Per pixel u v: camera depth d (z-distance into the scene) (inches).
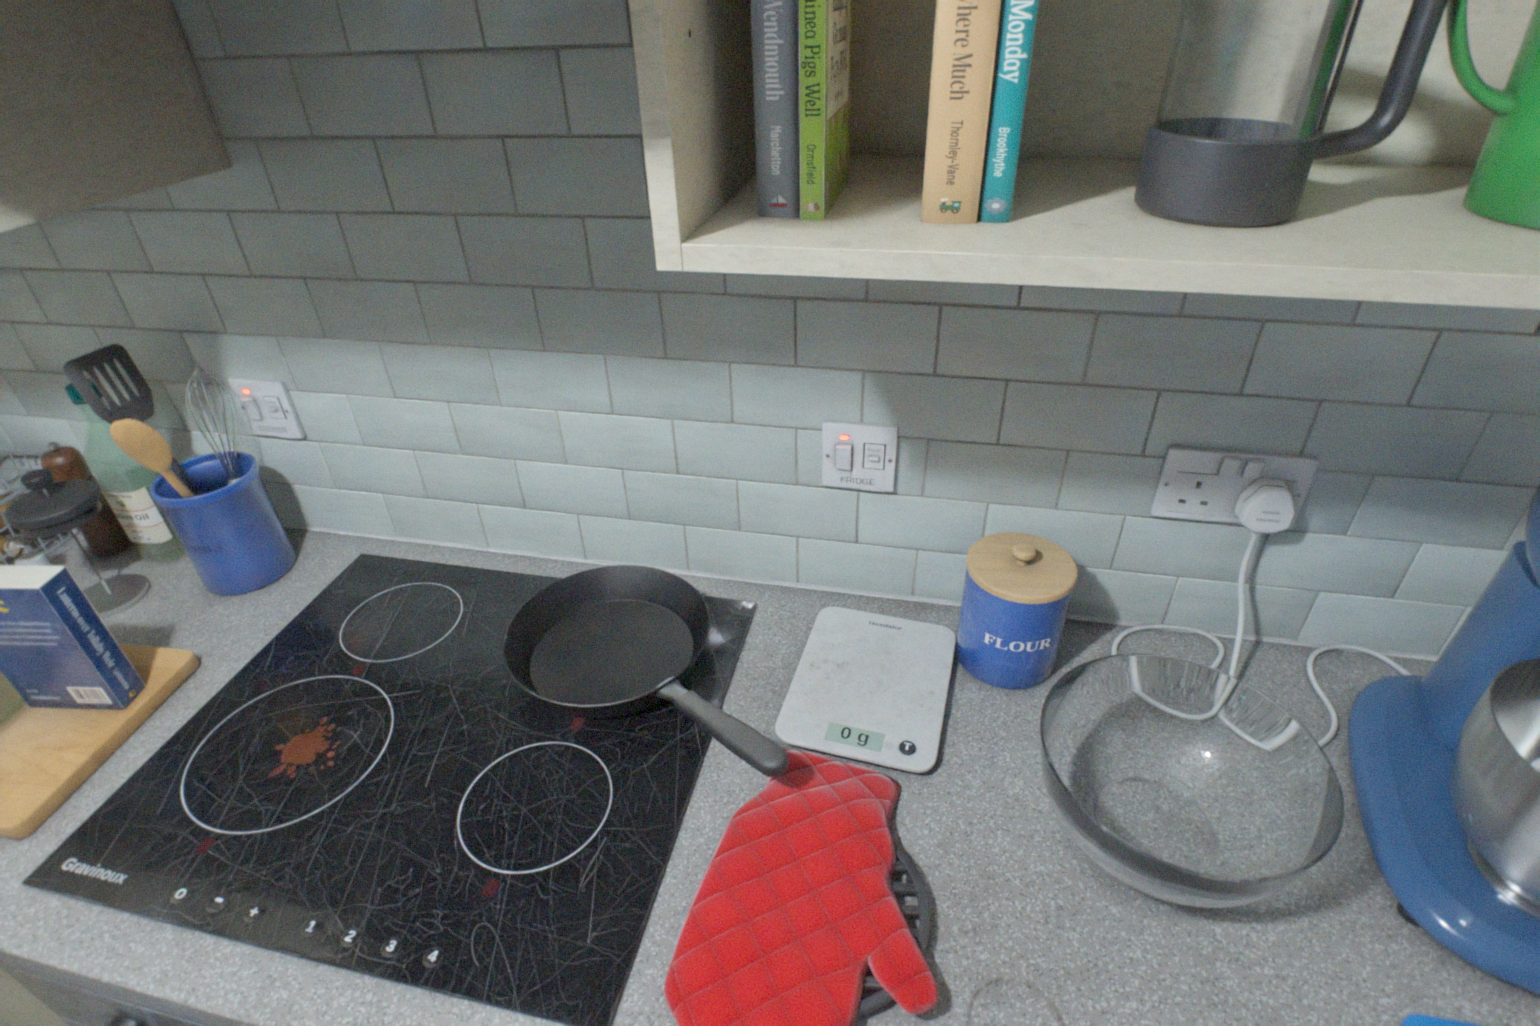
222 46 32.01
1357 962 24.92
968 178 19.61
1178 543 35.28
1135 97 25.66
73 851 29.35
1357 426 30.69
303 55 31.54
